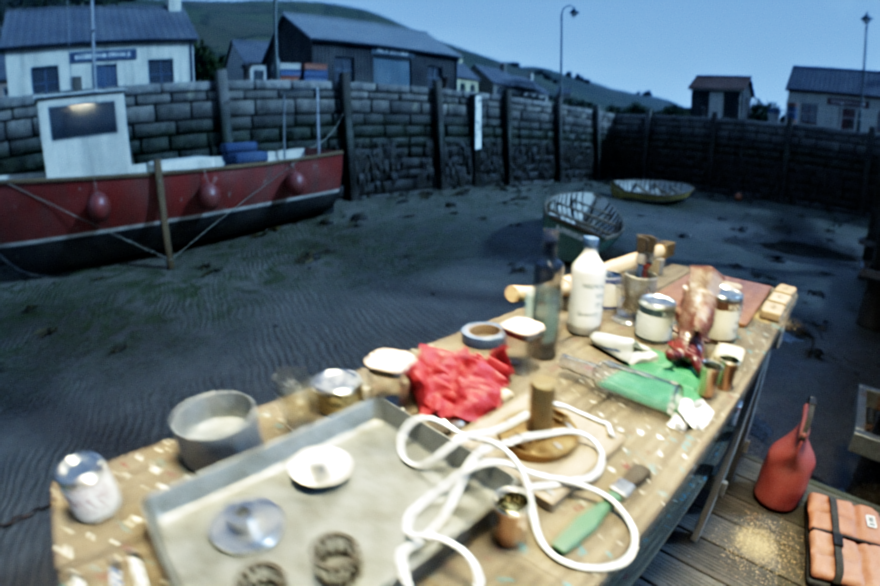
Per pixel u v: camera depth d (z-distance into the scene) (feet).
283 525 1.686
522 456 2.049
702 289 3.011
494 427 2.316
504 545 1.630
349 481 1.983
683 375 2.873
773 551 4.165
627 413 2.501
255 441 2.113
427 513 1.806
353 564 1.444
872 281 17.291
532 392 2.092
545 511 1.820
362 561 1.558
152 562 1.453
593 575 1.492
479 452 1.954
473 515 1.794
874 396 7.336
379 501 1.868
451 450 2.083
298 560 1.542
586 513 1.744
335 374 2.621
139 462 2.008
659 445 2.204
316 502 1.845
